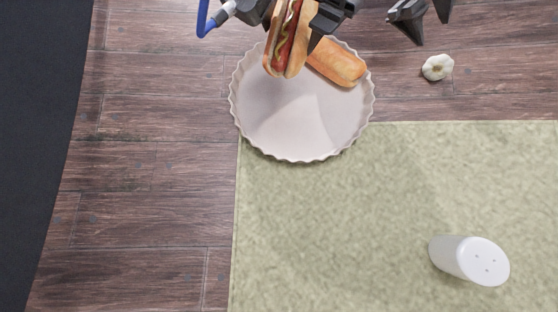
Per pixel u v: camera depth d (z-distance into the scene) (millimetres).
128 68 605
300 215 513
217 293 489
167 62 607
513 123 547
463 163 530
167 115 576
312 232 505
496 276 409
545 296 476
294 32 379
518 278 482
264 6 263
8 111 1509
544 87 567
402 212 510
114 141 565
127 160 554
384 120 561
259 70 589
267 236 505
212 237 512
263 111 563
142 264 505
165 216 524
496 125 547
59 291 499
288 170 535
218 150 554
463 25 607
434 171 528
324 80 578
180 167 547
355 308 474
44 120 1493
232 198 529
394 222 506
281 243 502
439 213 509
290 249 499
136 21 634
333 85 575
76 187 543
